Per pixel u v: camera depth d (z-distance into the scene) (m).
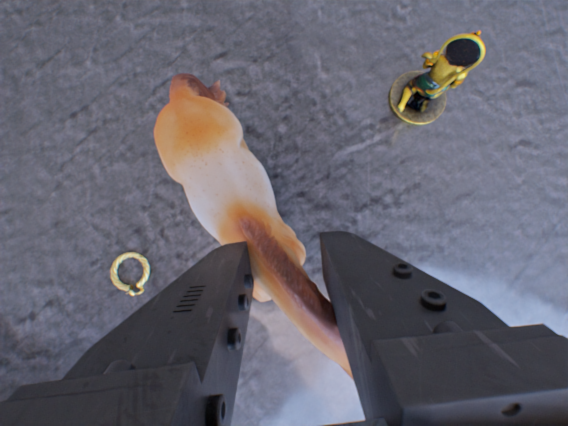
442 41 0.276
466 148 0.262
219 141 0.130
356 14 0.279
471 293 0.245
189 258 0.247
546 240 0.251
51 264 0.245
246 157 0.140
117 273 0.245
